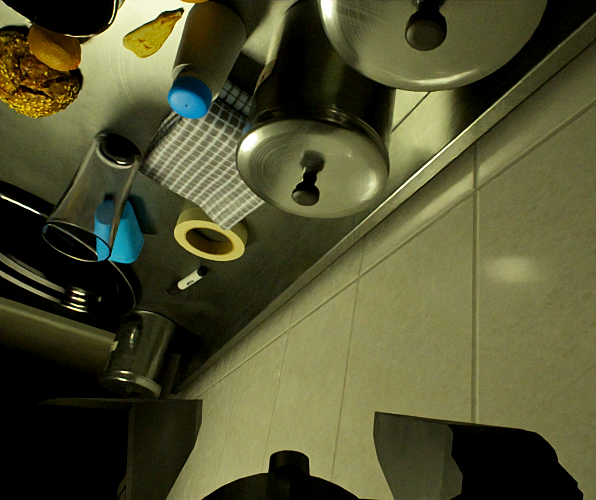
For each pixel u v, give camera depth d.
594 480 0.280
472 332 0.413
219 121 0.581
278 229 0.849
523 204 0.412
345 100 0.435
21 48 0.607
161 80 0.632
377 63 0.363
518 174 0.431
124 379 1.132
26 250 1.069
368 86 0.456
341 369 0.595
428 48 0.318
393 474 0.195
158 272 1.048
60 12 0.503
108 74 0.640
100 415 0.149
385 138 0.459
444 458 0.155
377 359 0.531
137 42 0.583
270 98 0.449
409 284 0.526
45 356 1.663
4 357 1.756
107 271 1.083
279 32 0.508
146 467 0.167
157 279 1.075
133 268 1.053
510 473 0.141
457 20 0.326
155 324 1.204
